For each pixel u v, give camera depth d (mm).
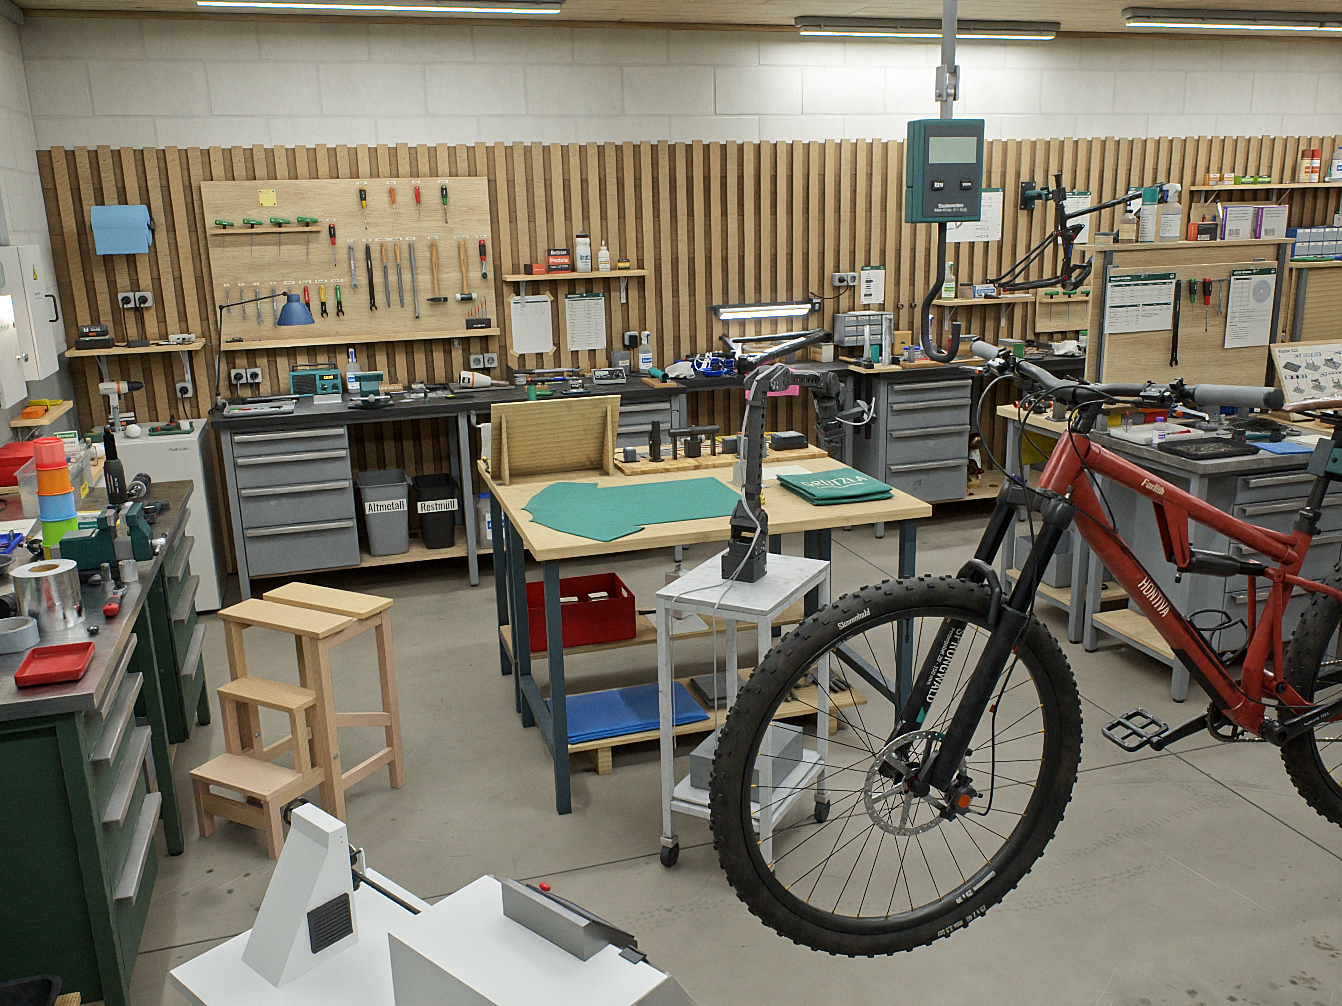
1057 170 6643
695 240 6076
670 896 3008
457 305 5748
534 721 4057
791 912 2006
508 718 4086
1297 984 2614
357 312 5613
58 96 5103
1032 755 3717
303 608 3419
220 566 5406
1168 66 6742
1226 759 3658
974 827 3300
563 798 3415
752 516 2985
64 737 2219
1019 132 6554
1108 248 4212
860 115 6247
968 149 1285
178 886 3111
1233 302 4314
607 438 3979
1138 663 4423
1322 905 2900
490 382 5601
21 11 4920
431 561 5946
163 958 2809
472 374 5563
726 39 5929
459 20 5509
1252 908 2895
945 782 1948
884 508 3493
